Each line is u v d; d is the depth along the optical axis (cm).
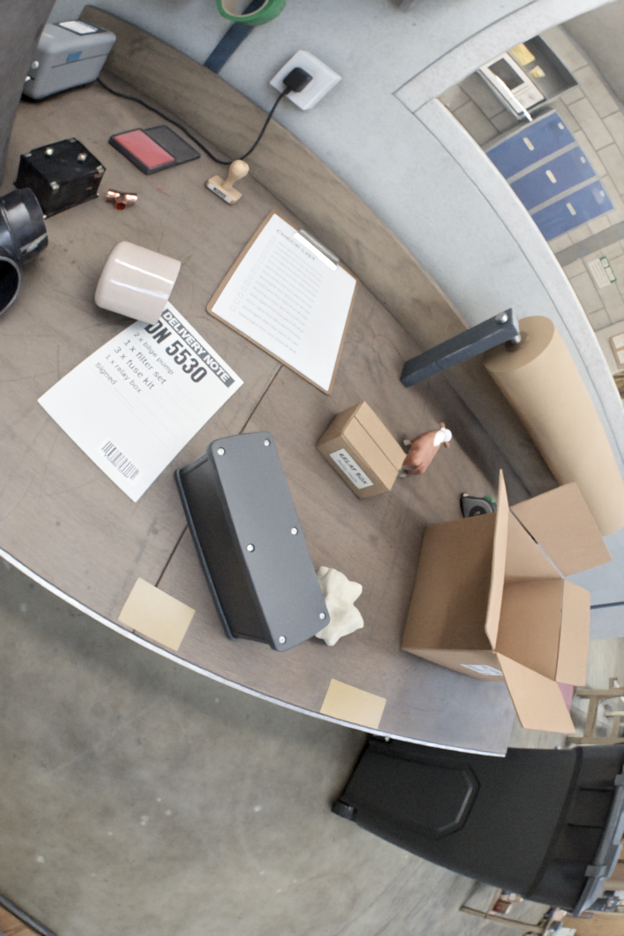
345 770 141.4
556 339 54.1
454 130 47.4
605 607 152.5
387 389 69.7
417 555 63.8
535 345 55.8
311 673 44.7
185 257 47.3
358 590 46.2
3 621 80.9
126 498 36.0
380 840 139.7
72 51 26.3
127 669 102.1
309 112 50.2
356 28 34.7
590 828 63.5
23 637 83.7
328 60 41.0
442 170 52.9
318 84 42.5
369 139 52.2
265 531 34.1
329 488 54.4
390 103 45.5
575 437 62.5
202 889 83.3
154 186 45.9
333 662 47.3
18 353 30.6
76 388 34.4
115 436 36.4
